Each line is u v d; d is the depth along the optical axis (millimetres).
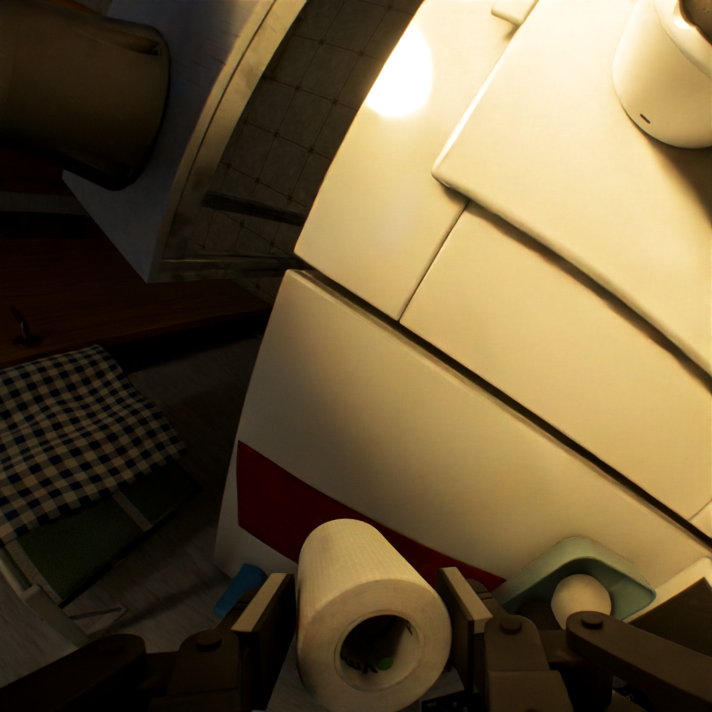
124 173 282
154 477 533
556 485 269
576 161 170
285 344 295
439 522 318
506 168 183
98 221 335
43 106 155
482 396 264
